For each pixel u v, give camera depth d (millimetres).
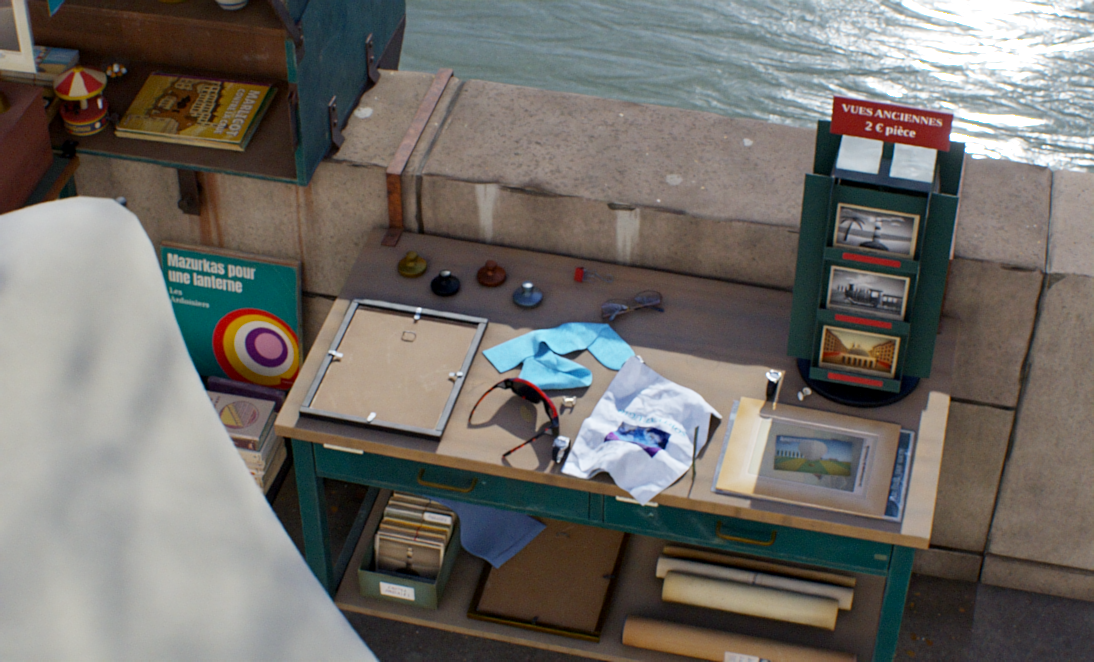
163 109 4045
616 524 3597
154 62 4216
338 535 4419
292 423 3611
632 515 3571
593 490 3513
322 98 3905
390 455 3585
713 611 3950
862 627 3913
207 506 1491
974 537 4226
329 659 1390
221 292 4248
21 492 1446
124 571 1407
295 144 3820
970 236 3801
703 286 3900
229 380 4201
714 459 3539
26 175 3852
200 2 4157
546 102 4139
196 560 1438
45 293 1606
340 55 3972
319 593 1453
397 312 3830
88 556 1409
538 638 3900
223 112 4034
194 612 1393
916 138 3360
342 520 4454
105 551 1418
